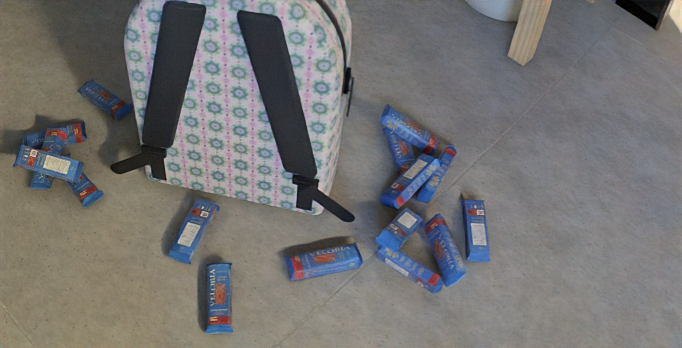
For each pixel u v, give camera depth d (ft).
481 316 3.318
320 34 2.722
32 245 3.601
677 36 4.653
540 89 4.234
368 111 4.107
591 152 3.926
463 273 3.306
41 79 4.331
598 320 3.279
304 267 3.407
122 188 3.803
